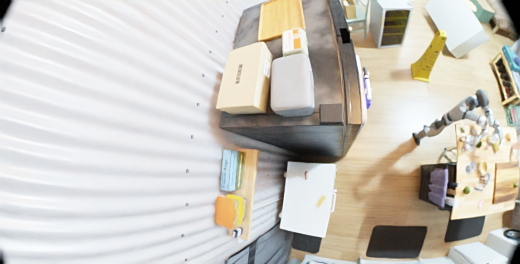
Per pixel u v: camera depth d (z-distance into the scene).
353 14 1.576
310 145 1.075
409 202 1.349
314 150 1.406
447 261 0.627
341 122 0.464
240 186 0.845
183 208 0.614
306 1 0.625
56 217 0.172
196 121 0.675
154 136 0.513
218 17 0.746
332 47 0.530
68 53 0.193
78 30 0.197
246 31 0.798
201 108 0.700
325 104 0.497
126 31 0.345
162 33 0.472
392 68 1.685
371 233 1.537
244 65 0.605
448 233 0.848
